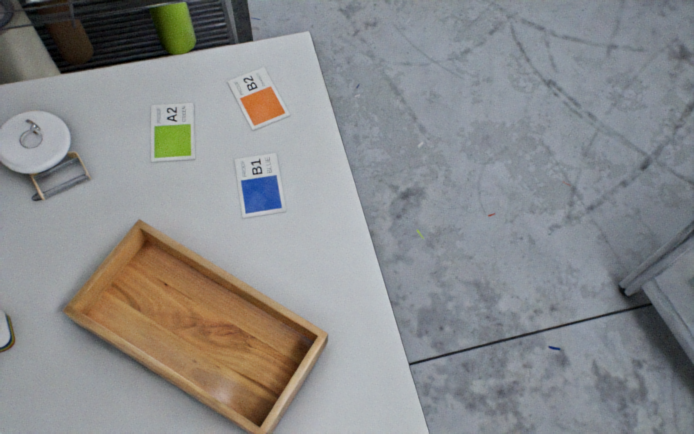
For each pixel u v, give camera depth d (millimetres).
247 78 1139
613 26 2347
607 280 1984
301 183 1068
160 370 895
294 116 1116
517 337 1912
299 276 1007
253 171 1071
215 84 1135
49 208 1038
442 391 1843
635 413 1840
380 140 2146
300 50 1168
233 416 875
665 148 2164
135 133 1093
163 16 1926
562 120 2195
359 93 2213
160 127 1096
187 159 1076
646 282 1839
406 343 1891
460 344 1895
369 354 964
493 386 1853
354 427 925
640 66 2285
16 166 1032
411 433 924
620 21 2356
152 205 1045
